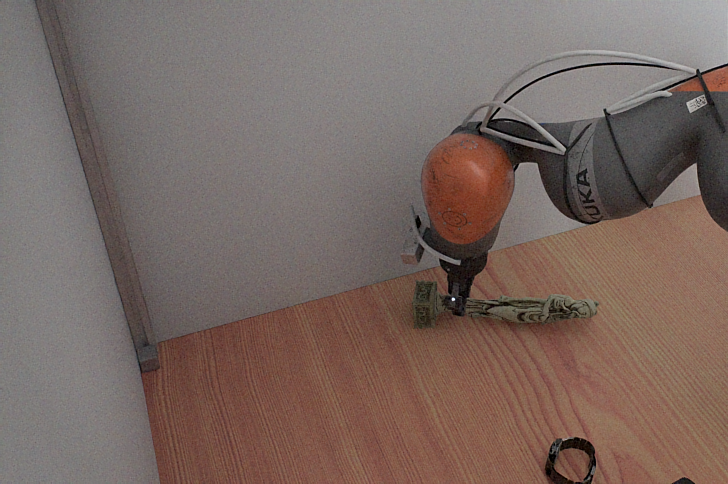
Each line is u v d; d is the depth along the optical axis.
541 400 1.343
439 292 1.539
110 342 0.955
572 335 1.461
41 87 0.872
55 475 0.448
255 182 1.342
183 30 1.174
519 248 1.648
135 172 1.248
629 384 1.376
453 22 1.348
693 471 1.244
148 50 1.167
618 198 1.110
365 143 1.392
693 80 1.115
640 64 1.111
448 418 1.308
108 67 1.156
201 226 1.340
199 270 1.379
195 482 1.201
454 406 1.327
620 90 1.570
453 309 1.406
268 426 1.284
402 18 1.307
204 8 1.171
